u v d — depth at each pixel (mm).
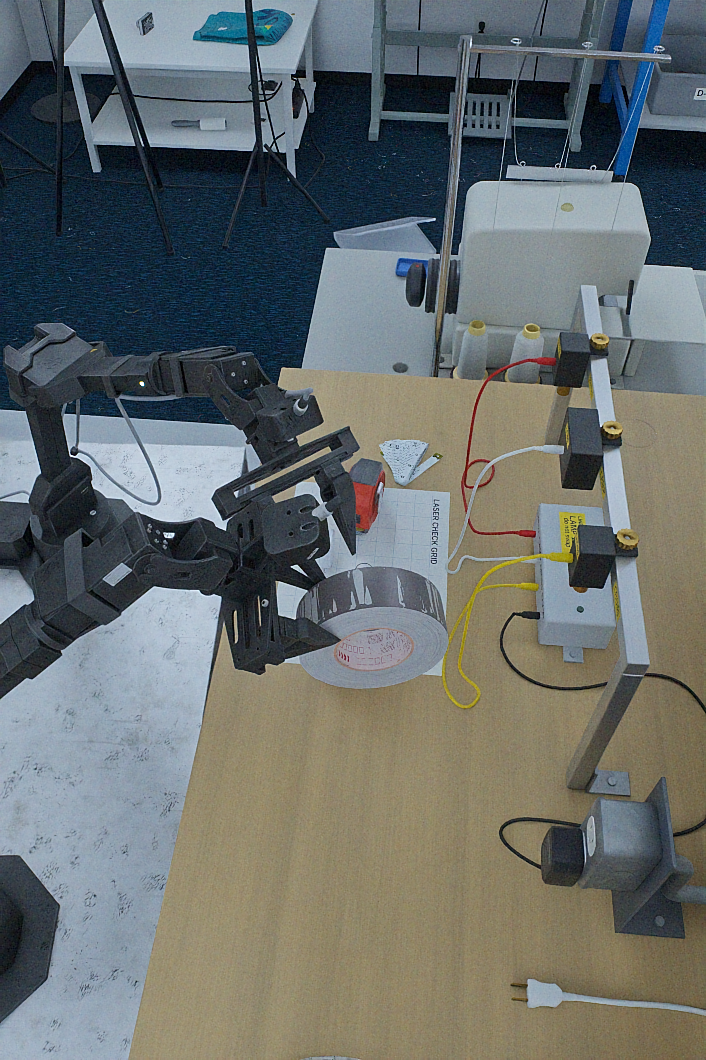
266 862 908
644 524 1204
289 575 816
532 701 1029
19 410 2662
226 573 699
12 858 1079
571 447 907
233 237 3272
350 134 3796
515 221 1417
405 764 978
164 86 3790
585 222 1406
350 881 896
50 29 3935
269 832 928
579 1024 811
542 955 850
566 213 1425
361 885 893
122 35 3364
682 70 3667
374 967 843
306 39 3683
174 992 828
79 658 1274
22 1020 971
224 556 693
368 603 778
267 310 2983
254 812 942
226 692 1036
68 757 1175
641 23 3777
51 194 3474
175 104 3677
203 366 848
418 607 790
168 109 3647
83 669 1262
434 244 3245
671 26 3773
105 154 3683
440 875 900
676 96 3397
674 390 1591
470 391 1378
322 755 985
